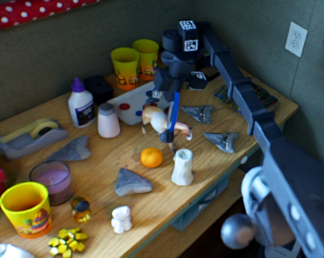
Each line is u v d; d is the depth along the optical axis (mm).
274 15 1440
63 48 1268
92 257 1020
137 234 1082
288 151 545
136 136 1297
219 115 1445
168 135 1166
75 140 1212
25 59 1192
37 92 1281
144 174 1209
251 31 1540
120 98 1381
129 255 1157
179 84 1076
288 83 1566
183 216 1601
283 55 1511
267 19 1467
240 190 1884
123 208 1045
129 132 1302
